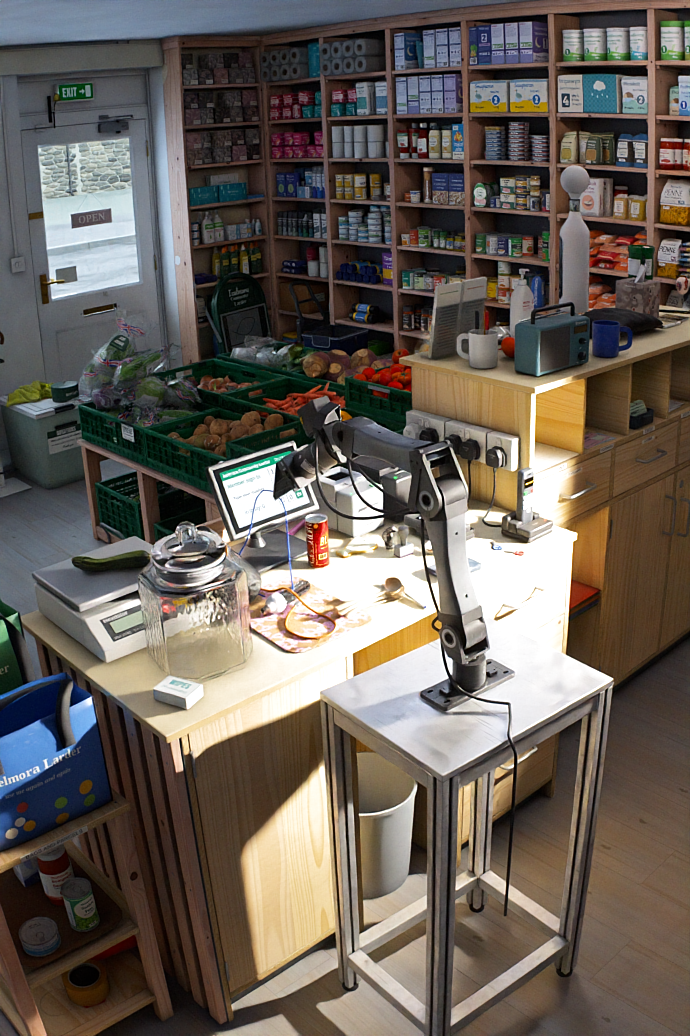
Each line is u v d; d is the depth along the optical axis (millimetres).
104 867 2351
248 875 2024
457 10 4856
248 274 6487
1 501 5321
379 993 2071
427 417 2765
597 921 2374
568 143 4677
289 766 2022
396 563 2396
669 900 2419
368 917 2440
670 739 3092
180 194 6092
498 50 4787
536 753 2714
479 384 2633
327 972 2265
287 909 2145
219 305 6312
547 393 2777
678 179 4510
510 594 2409
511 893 2312
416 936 2369
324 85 5772
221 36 5848
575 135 4663
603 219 4658
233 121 6153
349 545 2482
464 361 2764
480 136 5162
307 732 2033
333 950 2334
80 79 5708
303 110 5999
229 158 6204
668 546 3269
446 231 5491
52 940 1899
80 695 1828
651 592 3268
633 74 4493
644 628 3302
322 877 2200
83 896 1934
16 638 1827
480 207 5212
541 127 5000
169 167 6100
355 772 2177
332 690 1902
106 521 4665
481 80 5054
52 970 1861
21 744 1699
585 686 1874
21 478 5660
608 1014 2085
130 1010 2034
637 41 4194
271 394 4545
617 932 2331
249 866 2019
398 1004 2014
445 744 1723
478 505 2719
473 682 1858
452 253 5449
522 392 2531
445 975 1862
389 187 5683
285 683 1929
